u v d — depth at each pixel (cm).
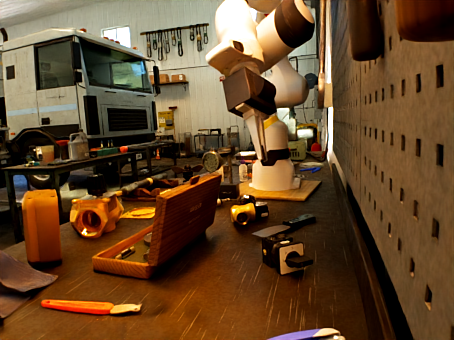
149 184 120.9
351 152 57.1
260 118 64.3
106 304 44.9
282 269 52.7
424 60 16.8
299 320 40.7
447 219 14.0
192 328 40.3
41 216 58.3
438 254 15.0
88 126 563.7
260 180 112.9
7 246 324.0
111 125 616.4
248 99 60.4
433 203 16.0
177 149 1143.1
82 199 77.6
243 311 43.5
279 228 72.7
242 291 48.6
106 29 1172.6
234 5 69.0
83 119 565.8
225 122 1092.3
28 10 1134.1
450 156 13.7
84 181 719.5
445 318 13.6
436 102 15.3
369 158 37.3
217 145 1112.0
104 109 598.9
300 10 66.5
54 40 565.7
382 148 29.7
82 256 65.0
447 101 13.8
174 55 1105.9
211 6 1050.0
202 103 1105.1
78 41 551.7
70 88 564.3
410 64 19.6
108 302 47.2
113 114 623.1
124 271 55.4
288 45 70.2
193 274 54.9
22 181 764.2
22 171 270.0
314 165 188.9
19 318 42.4
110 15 1151.6
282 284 50.0
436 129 15.5
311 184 117.9
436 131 15.5
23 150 624.7
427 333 15.8
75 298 48.4
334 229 73.0
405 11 9.6
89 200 77.5
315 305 43.8
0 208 433.3
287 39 68.8
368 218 38.5
